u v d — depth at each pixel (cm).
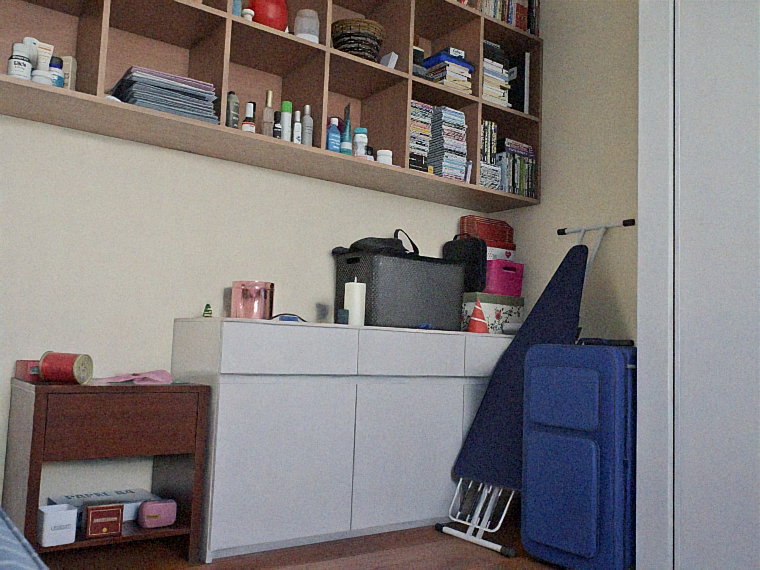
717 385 187.6
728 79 192.4
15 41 222.7
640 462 201.7
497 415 262.6
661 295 200.9
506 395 265.3
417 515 255.6
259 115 273.1
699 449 190.0
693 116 199.8
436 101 300.5
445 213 329.3
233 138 235.6
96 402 196.3
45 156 226.6
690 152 199.6
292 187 280.7
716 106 194.5
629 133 284.3
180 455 221.6
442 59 291.1
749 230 184.2
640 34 214.0
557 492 213.0
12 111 216.2
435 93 291.2
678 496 193.5
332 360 237.1
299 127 247.6
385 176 279.4
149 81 214.9
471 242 306.8
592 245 294.2
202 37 246.3
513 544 243.4
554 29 321.4
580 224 300.1
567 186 307.5
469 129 302.2
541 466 218.8
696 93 199.6
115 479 234.6
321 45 252.4
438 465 262.7
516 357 273.5
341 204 294.4
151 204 246.4
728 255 188.2
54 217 227.3
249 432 217.7
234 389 215.4
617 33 293.2
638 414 203.5
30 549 59.1
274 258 274.3
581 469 206.7
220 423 212.2
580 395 210.2
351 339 242.2
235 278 264.1
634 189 280.1
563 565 212.6
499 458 249.4
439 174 288.1
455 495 255.7
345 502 237.4
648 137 208.7
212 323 220.9
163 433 207.0
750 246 183.7
